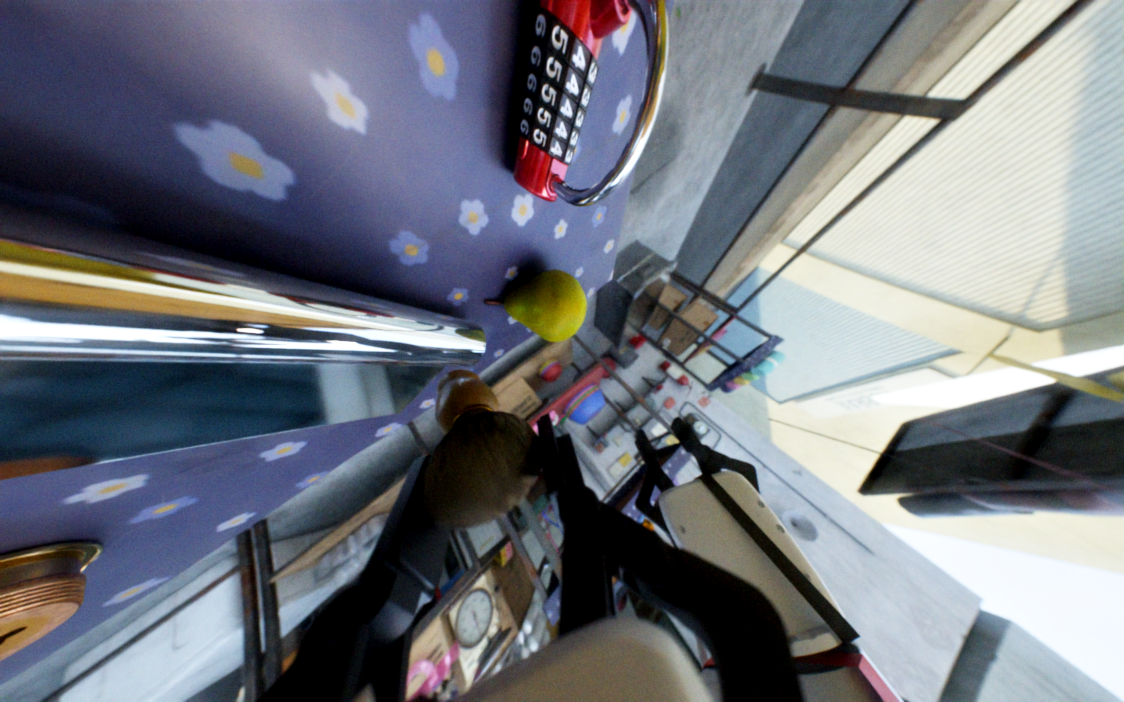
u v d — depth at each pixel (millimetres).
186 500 193
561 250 242
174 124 99
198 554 235
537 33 123
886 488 2511
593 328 2438
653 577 70
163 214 108
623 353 3223
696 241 2642
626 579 80
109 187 101
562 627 63
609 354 3555
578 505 84
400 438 1607
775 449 2917
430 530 101
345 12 102
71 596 168
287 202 119
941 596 2459
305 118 109
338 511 1761
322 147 115
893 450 2865
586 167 199
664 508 265
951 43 2992
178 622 1346
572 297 209
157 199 106
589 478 2658
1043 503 1890
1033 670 2331
